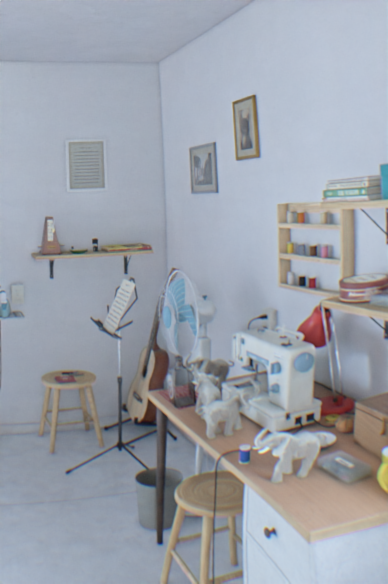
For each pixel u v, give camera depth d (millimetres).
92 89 3897
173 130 3716
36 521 2155
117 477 2606
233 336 1952
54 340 3491
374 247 1764
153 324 3384
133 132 3877
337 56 2064
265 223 2529
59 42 3406
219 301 2919
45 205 3681
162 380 3189
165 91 3877
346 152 1981
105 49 3602
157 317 3371
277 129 2481
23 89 3824
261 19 2647
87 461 2712
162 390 2129
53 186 3716
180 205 3549
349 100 1981
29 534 2040
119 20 2996
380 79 1810
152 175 3834
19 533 2047
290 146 2368
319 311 1813
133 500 2329
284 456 1246
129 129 3877
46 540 1991
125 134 3866
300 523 1028
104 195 3755
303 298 2157
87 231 3685
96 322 3005
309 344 1640
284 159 2410
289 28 2406
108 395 3453
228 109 2965
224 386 1910
